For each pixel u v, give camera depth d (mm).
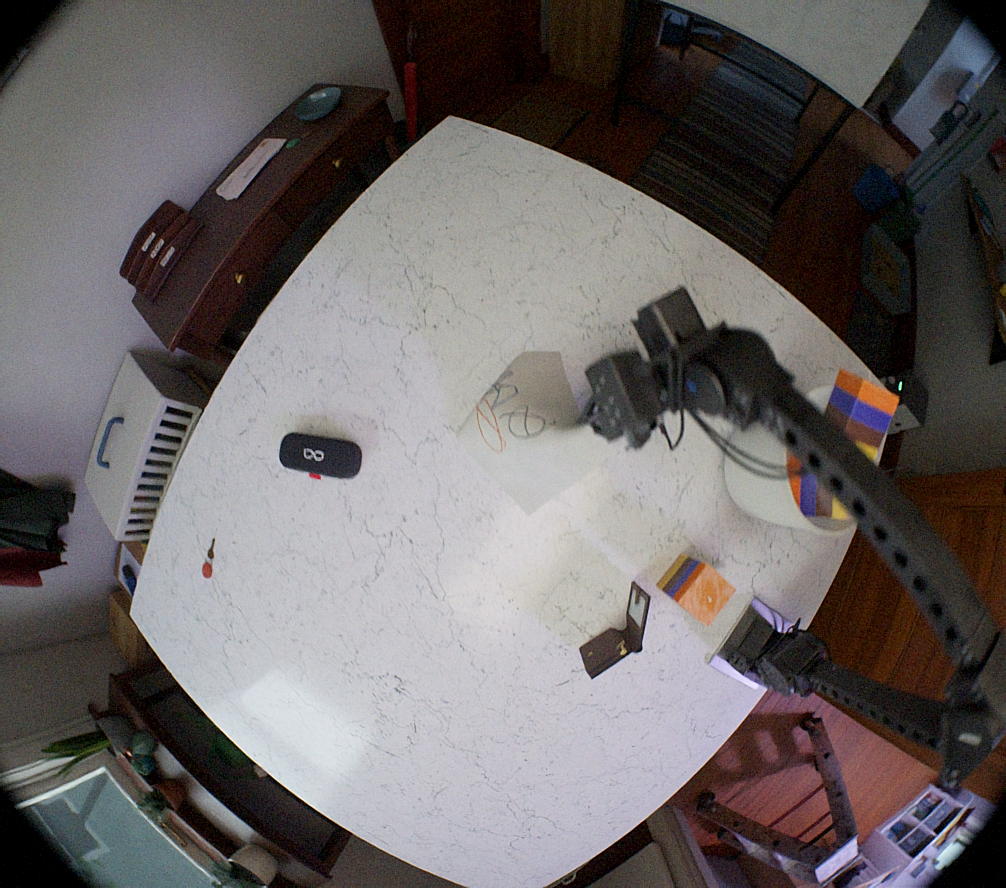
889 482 180
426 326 662
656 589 576
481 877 474
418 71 1033
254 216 665
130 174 466
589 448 466
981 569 392
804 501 410
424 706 564
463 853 494
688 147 1533
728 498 590
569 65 1556
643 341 395
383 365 656
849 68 497
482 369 645
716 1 605
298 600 603
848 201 1464
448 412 637
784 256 1420
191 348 708
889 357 1308
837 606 970
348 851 790
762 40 661
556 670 564
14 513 360
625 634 540
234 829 503
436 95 1331
